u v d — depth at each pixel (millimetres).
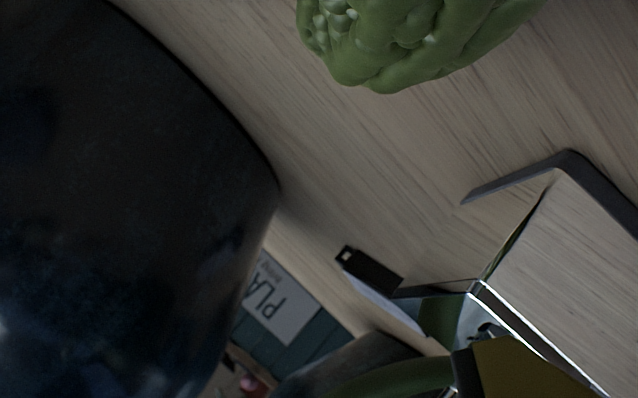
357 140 282
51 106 327
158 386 355
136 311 333
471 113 203
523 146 197
